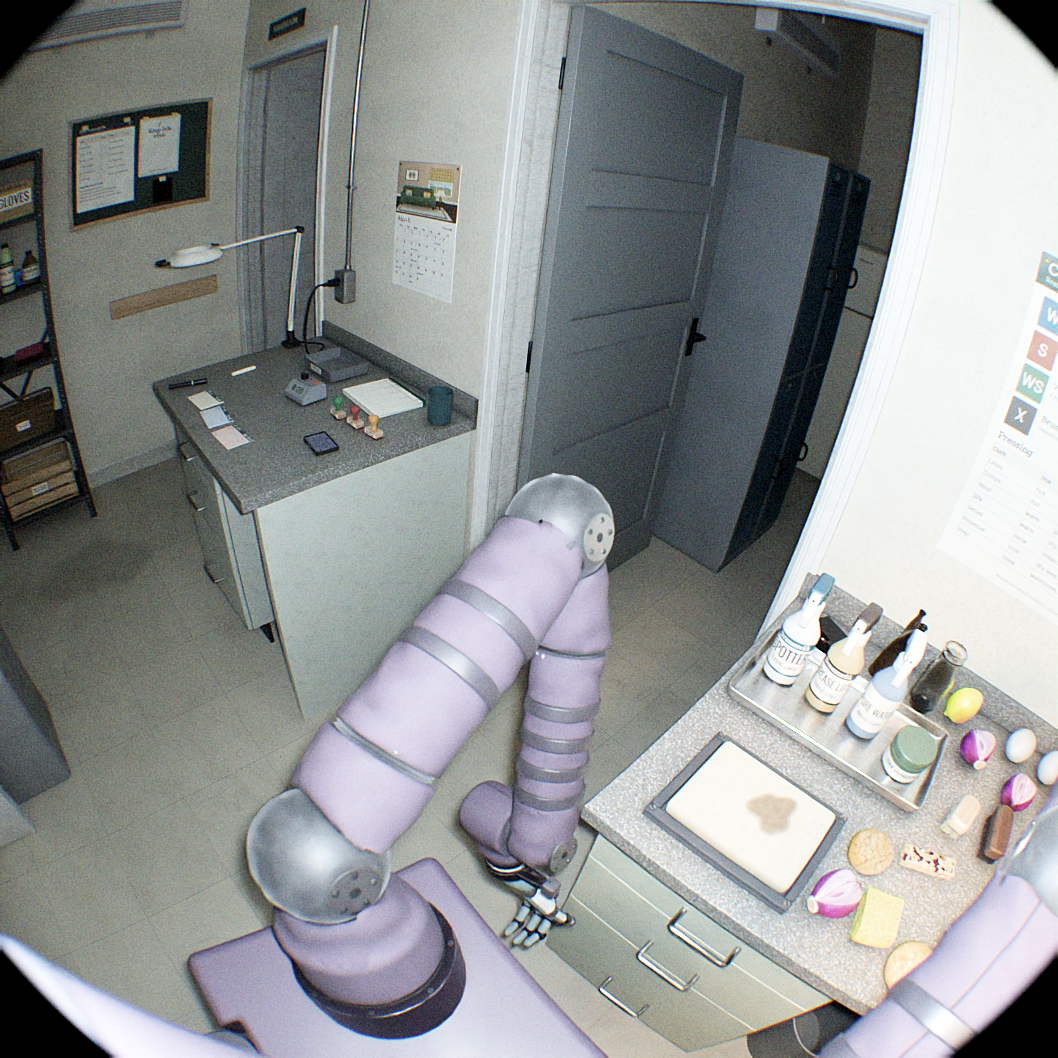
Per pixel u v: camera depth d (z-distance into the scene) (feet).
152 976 3.227
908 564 3.219
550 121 4.210
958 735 2.833
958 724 2.904
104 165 6.357
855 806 2.483
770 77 6.437
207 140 7.387
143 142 6.625
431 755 1.388
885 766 2.644
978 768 2.527
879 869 2.140
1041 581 2.551
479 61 4.089
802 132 7.698
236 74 7.052
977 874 2.044
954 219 2.328
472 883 4.712
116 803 4.561
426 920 1.398
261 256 8.971
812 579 3.702
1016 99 1.729
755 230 6.455
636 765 2.687
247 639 6.735
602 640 1.880
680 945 2.621
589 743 1.935
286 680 6.341
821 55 6.403
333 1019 1.313
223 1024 1.210
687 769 2.615
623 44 4.042
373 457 5.028
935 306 2.609
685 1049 3.152
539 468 6.123
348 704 1.426
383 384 6.046
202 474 5.632
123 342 8.166
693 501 8.610
